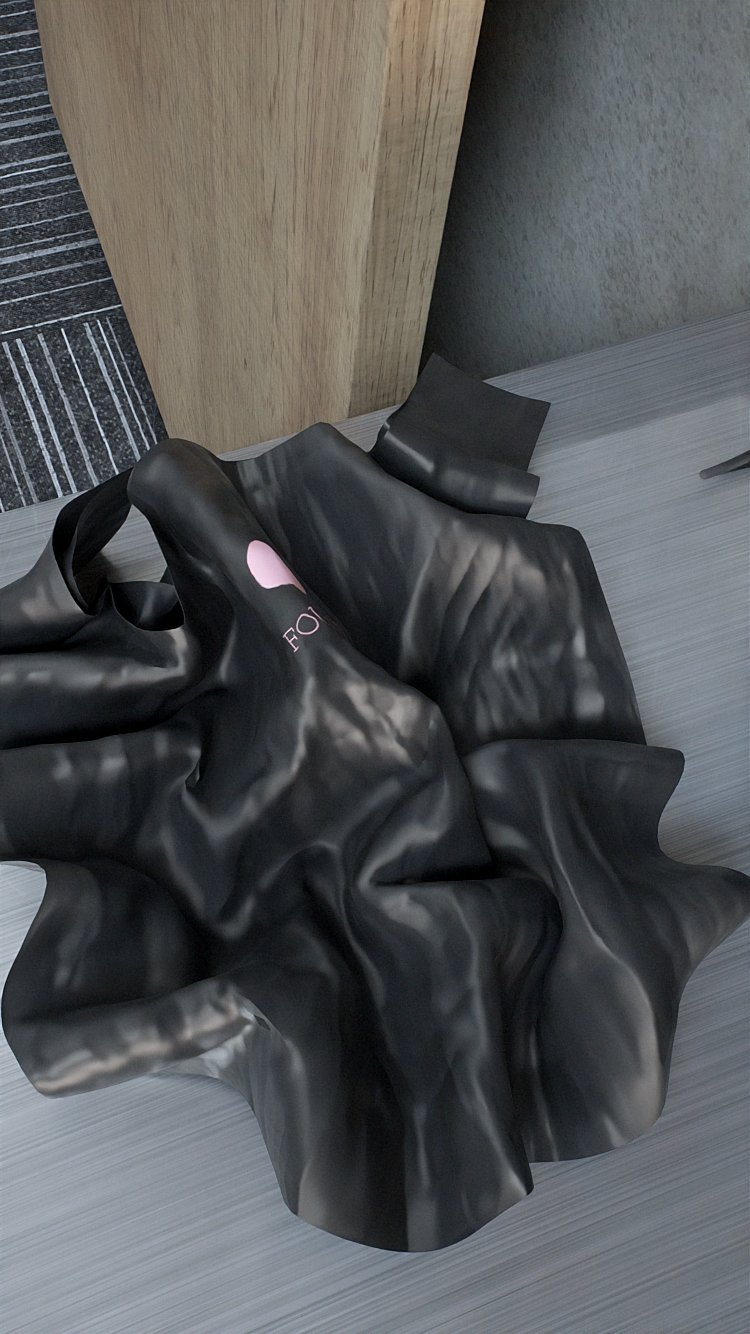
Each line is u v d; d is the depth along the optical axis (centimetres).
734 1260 42.1
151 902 42.1
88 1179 41.5
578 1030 41.1
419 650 46.6
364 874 42.4
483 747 44.4
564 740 44.0
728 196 75.5
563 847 41.3
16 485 155.5
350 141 68.7
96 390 161.4
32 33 182.1
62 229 170.3
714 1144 43.3
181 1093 42.7
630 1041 40.6
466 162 105.5
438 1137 39.9
